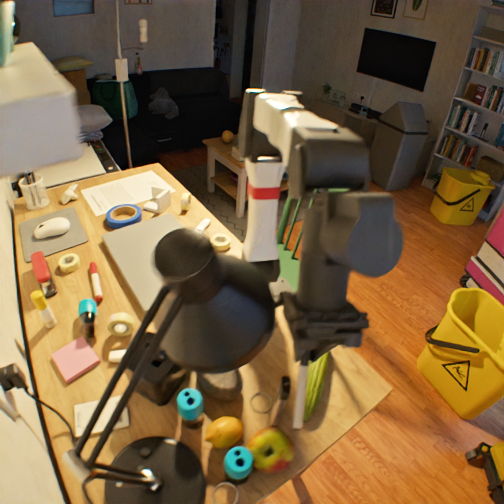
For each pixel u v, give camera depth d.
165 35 3.268
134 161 2.307
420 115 2.679
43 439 0.454
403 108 2.597
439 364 1.312
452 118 2.757
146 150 2.314
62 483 0.427
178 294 0.251
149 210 1.013
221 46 5.211
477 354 1.116
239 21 4.741
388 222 0.254
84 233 0.890
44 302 0.589
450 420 1.240
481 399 1.121
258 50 4.216
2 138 0.135
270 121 0.435
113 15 2.815
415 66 3.031
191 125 3.150
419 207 2.822
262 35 4.041
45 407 0.489
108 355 0.596
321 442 0.500
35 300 0.569
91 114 1.900
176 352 0.296
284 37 4.164
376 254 0.257
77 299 0.699
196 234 0.253
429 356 1.362
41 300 0.579
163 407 0.528
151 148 2.330
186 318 0.272
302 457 0.478
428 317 1.744
